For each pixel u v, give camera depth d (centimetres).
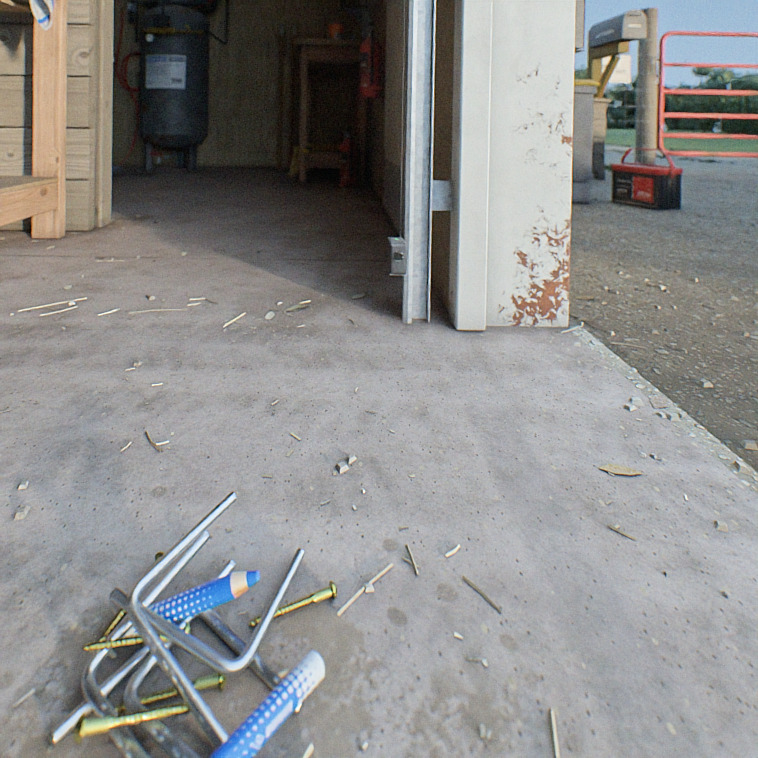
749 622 39.3
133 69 412.3
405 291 95.7
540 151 95.8
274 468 55.7
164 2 367.0
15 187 137.4
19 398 68.7
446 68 106.9
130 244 153.6
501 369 79.1
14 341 86.0
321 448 59.2
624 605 40.5
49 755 30.4
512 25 95.4
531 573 43.2
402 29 177.1
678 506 51.2
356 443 60.3
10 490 51.8
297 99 413.8
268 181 319.7
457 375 77.0
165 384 72.9
